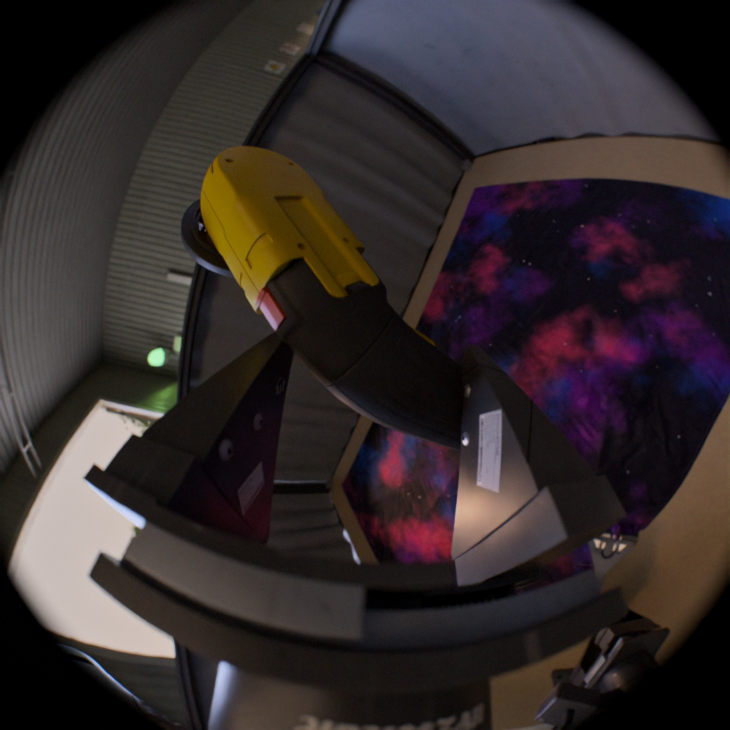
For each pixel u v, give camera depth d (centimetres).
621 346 24.3
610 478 21.8
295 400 72.1
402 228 63.0
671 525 11.4
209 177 6.9
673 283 16.4
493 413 7.5
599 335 27.7
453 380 10.4
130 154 147.5
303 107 36.3
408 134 49.0
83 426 164.8
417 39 19.6
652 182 15.6
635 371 21.8
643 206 18.6
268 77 186.9
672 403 16.2
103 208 154.6
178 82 124.7
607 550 17.6
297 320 7.8
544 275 37.3
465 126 44.6
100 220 159.8
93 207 133.4
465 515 8.1
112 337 267.8
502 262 46.2
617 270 24.8
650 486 16.3
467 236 56.2
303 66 27.3
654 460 17.0
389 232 62.4
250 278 8.0
